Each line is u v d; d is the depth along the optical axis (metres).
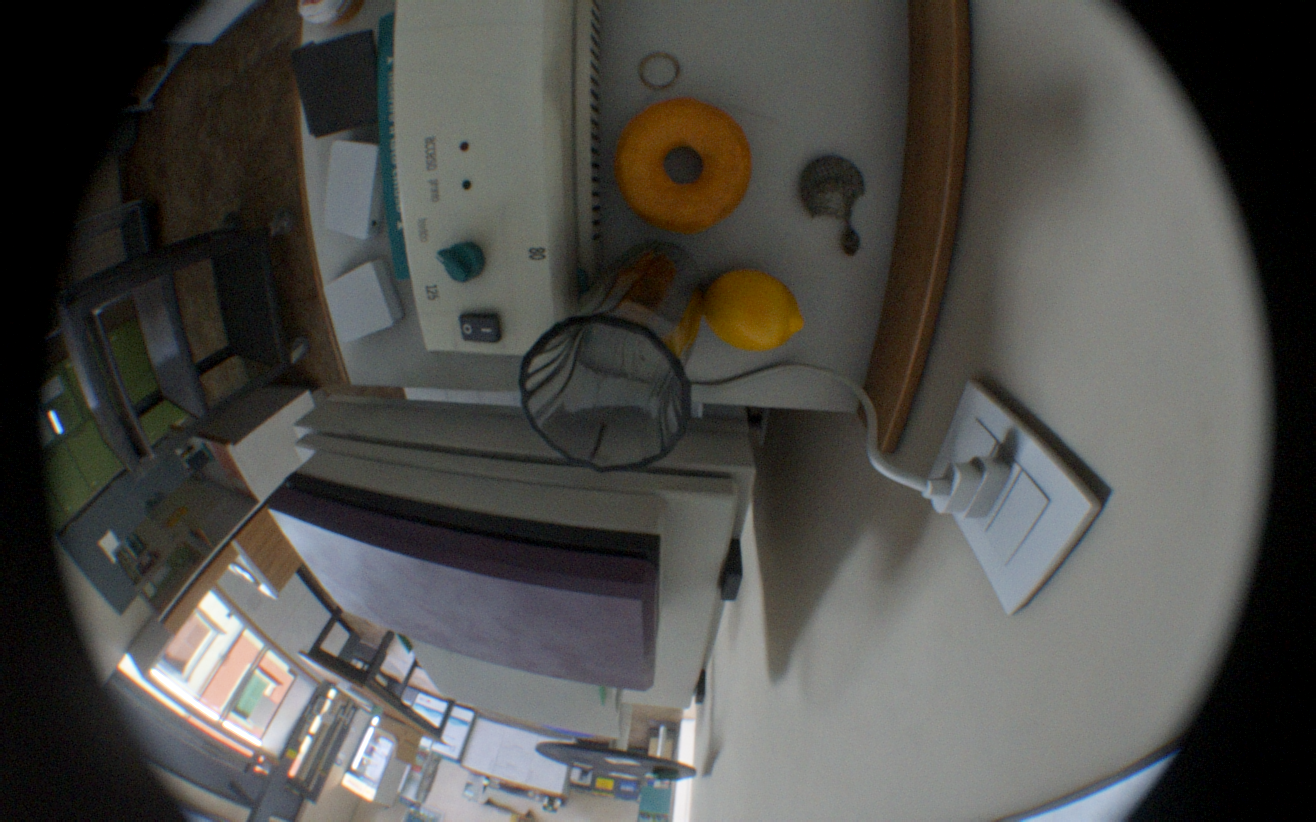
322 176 0.273
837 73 0.210
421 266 0.237
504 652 0.326
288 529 0.286
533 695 0.458
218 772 1.235
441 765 3.858
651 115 0.220
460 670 0.460
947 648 0.184
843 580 0.376
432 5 0.139
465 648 0.340
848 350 0.328
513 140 0.191
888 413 0.289
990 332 0.181
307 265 1.226
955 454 0.202
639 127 0.225
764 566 0.775
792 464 0.643
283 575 1.244
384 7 0.183
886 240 0.273
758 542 0.868
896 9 0.167
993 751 0.111
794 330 0.263
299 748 2.122
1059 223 0.114
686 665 0.497
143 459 1.373
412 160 0.197
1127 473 0.083
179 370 0.773
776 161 0.255
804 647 0.456
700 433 0.394
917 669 0.209
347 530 0.265
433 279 0.242
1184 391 0.056
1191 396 0.053
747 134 0.247
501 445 0.371
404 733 2.077
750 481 0.351
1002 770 0.098
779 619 0.602
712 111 0.217
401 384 0.398
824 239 0.282
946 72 0.153
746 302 0.257
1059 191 0.108
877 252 0.280
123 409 0.522
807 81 0.218
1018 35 0.092
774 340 0.266
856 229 0.273
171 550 0.796
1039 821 0.054
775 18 0.193
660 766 1.020
